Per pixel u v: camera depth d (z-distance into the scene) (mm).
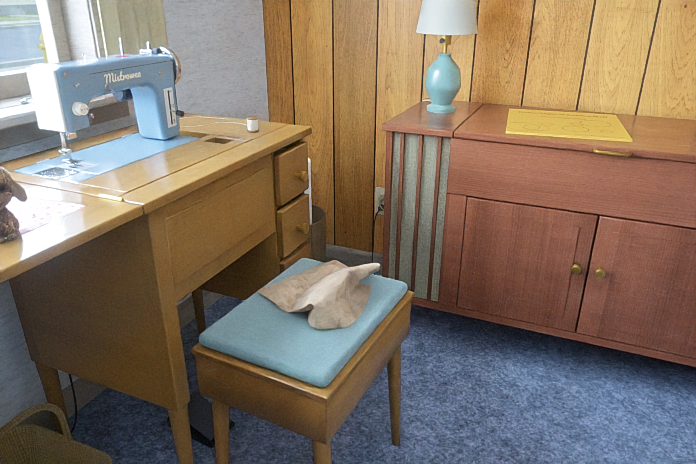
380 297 1198
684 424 1524
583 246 1497
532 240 1544
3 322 1320
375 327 1122
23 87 1367
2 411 1357
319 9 2010
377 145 2118
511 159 1489
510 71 1828
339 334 1070
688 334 1469
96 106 1357
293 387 978
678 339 1485
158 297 1025
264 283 1486
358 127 2122
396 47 1949
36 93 1045
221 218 1170
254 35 2076
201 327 1846
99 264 1058
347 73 2058
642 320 1505
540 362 1773
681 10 1584
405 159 1622
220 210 1162
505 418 1543
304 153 1441
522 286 1608
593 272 1512
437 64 1686
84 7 1395
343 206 2280
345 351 1023
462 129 1531
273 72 2179
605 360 1784
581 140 1426
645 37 1643
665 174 1353
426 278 1744
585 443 1459
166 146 1267
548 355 1807
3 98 1325
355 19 1970
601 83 1735
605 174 1408
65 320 1172
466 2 1579
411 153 1608
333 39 2031
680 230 1385
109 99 1389
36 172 1088
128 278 1039
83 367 1211
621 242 1450
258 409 1054
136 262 1014
